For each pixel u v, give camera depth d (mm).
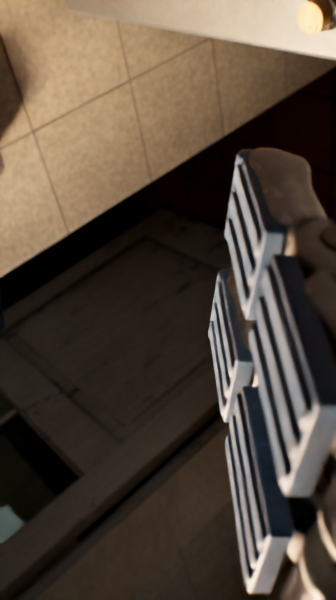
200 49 796
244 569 93
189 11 485
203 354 1875
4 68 629
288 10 411
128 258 2419
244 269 103
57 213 756
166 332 2002
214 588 1674
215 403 1697
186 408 1707
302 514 89
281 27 424
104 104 732
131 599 1360
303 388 67
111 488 1557
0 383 1996
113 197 806
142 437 1664
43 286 2397
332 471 93
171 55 768
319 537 80
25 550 1477
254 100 911
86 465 1636
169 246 2397
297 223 90
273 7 419
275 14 421
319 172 1826
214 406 1699
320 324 72
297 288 78
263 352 87
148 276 2284
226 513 1506
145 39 731
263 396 84
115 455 1638
